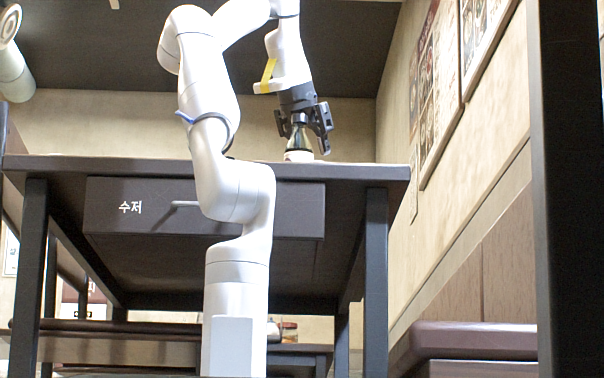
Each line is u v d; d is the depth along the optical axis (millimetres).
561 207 704
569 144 715
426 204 4888
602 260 695
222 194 1609
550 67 730
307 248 1980
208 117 1726
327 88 7396
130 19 6414
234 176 1619
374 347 1882
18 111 7478
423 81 4939
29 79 6822
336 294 2969
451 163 4228
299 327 7125
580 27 738
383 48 6728
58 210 2098
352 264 2422
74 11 6328
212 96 1765
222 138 1726
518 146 3036
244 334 1562
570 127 719
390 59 6650
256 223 1636
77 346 2088
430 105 4690
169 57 1952
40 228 1932
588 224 701
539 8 743
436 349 1826
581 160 713
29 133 7437
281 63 2226
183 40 1886
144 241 1959
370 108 7538
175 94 7535
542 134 721
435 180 4636
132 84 7415
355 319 7146
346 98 7554
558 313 685
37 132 7441
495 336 1833
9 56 6364
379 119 7246
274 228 1907
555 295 689
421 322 1841
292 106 2239
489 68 3525
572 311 686
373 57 6866
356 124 7505
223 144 1741
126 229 1903
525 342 1831
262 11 2136
